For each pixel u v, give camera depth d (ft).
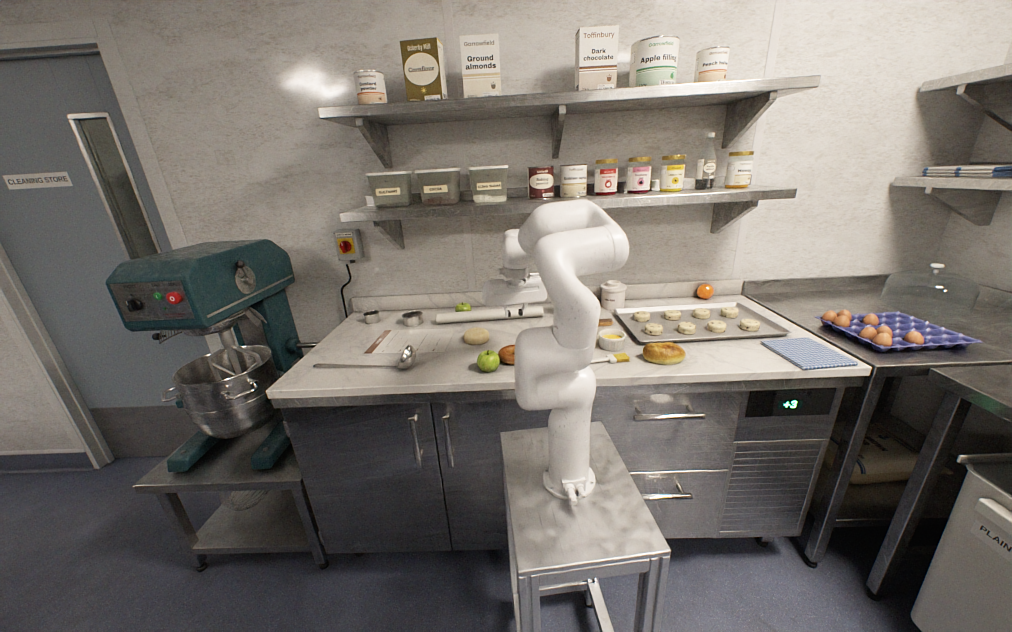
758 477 4.320
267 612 4.616
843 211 5.323
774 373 3.641
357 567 5.087
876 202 5.274
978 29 4.554
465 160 5.161
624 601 4.515
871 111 4.879
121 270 3.869
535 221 2.425
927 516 4.443
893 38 4.599
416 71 4.270
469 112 4.278
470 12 4.570
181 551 5.453
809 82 3.928
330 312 5.984
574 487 2.819
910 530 3.963
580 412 2.610
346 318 5.635
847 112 4.887
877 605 4.332
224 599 4.788
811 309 4.997
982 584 3.236
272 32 4.673
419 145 5.103
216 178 5.293
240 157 5.190
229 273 4.321
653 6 4.522
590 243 2.142
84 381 6.791
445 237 5.537
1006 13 4.495
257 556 5.316
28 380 6.516
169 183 5.326
